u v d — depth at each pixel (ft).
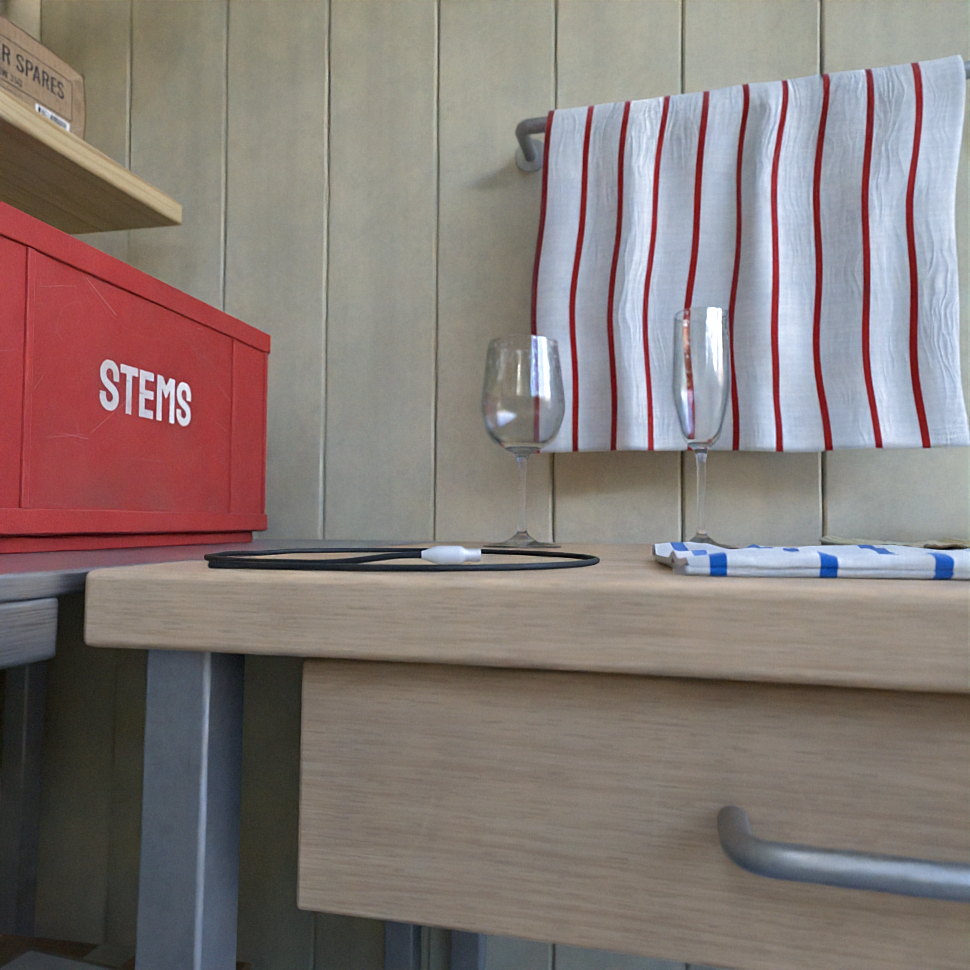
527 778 1.099
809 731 1.015
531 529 3.039
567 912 1.078
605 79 3.050
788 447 2.556
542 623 1.021
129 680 3.438
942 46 2.769
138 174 3.544
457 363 3.143
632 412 2.628
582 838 1.077
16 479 1.693
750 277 2.563
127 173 2.935
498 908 1.101
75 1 3.664
